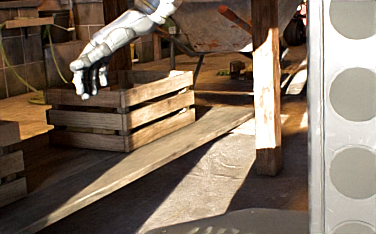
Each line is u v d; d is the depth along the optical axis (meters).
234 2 2.745
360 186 0.632
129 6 5.445
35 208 1.162
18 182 1.201
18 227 1.068
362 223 0.639
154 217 1.667
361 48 0.599
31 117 3.222
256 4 1.862
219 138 2.524
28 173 1.403
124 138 1.523
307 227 0.928
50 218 1.123
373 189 0.627
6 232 1.048
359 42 0.598
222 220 0.977
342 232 0.651
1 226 1.078
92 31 5.070
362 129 0.617
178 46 2.962
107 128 1.543
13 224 1.084
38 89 4.188
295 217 0.972
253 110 1.987
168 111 1.697
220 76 4.370
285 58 5.263
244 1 2.721
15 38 3.968
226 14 2.283
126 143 1.523
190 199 1.796
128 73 1.921
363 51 0.599
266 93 1.912
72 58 4.486
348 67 0.608
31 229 1.080
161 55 5.784
